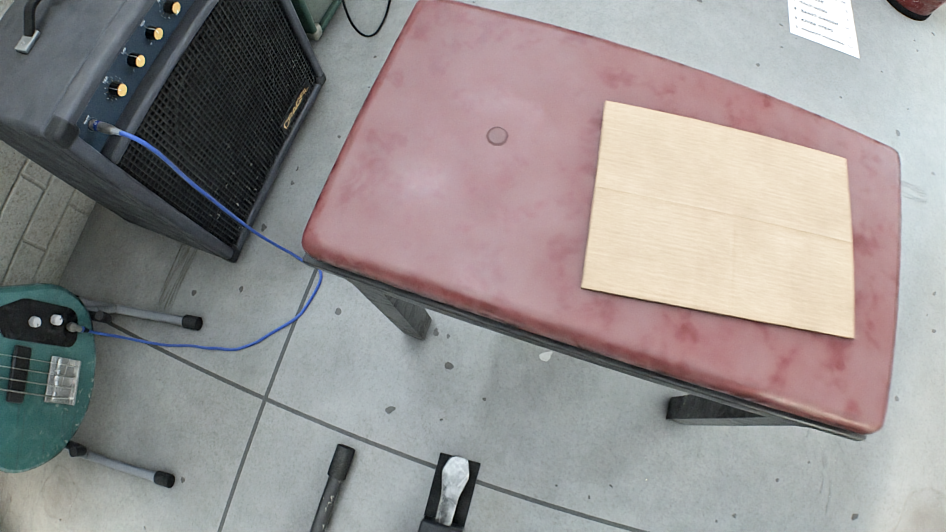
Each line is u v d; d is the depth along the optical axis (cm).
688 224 41.2
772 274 39.8
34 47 49.9
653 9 110.6
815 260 40.2
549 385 86.7
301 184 98.1
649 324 39.2
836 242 40.6
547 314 39.6
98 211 97.5
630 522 79.8
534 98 45.2
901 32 111.2
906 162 99.2
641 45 107.3
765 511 79.4
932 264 92.0
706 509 80.0
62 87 47.5
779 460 81.9
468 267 40.7
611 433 84.2
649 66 46.3
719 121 44.5
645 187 42.1
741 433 83.6
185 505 80.5
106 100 53.9
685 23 109.4
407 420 85.2
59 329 71.0
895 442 81.7
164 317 88.1
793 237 40.8
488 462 83.1
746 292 39.4
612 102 44.6
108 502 80.1
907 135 101.4
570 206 42.1
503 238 41.4
